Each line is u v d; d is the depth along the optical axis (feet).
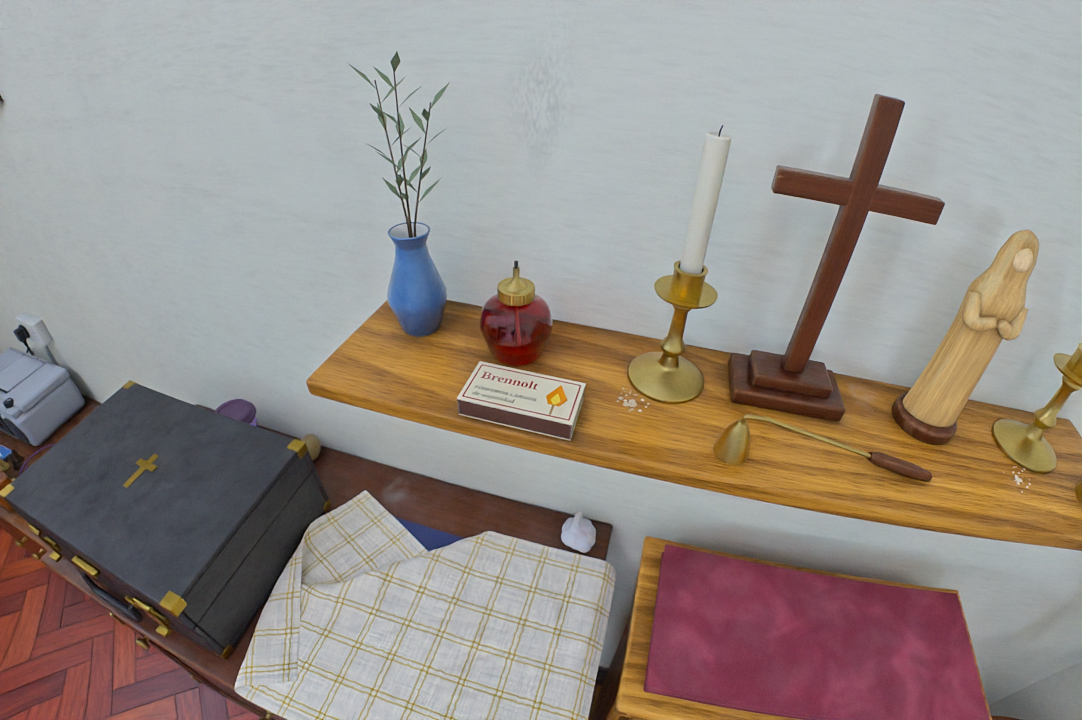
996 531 1.221
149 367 3.209
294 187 1.957
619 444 1.462
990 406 1.659
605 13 1.326
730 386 1.674
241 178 1.999
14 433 3.266
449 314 1.986
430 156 1.730
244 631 2.014
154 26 1.650
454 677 1.981
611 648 3.780
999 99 1.137
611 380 1.701
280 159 1.893
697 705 1.764
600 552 2.548
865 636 1.896
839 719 1.633
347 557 2.404
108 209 2.363
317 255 2.141
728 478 1.372
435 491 2.811
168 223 2.287
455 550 2.459
